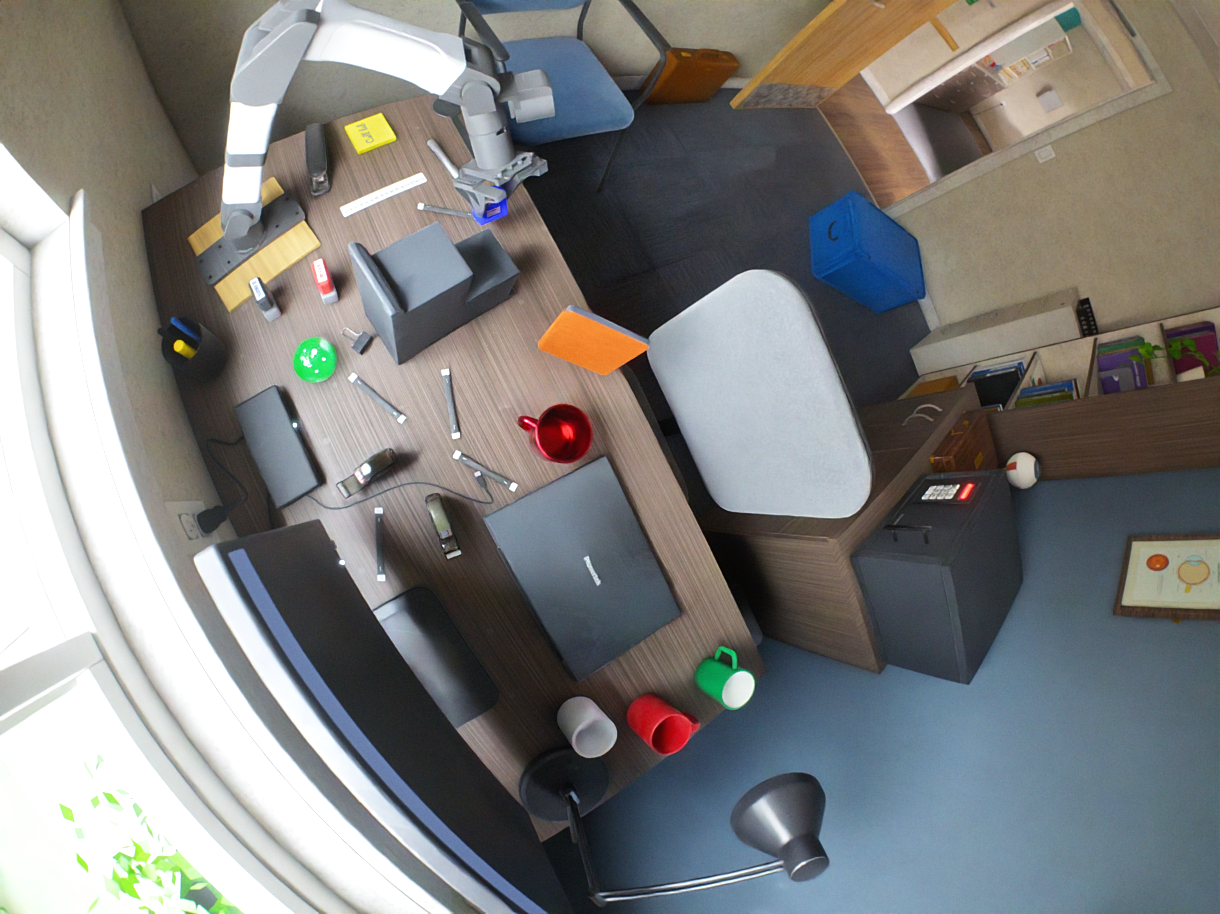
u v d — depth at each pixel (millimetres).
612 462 798
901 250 1967
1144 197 984
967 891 387
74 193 257
